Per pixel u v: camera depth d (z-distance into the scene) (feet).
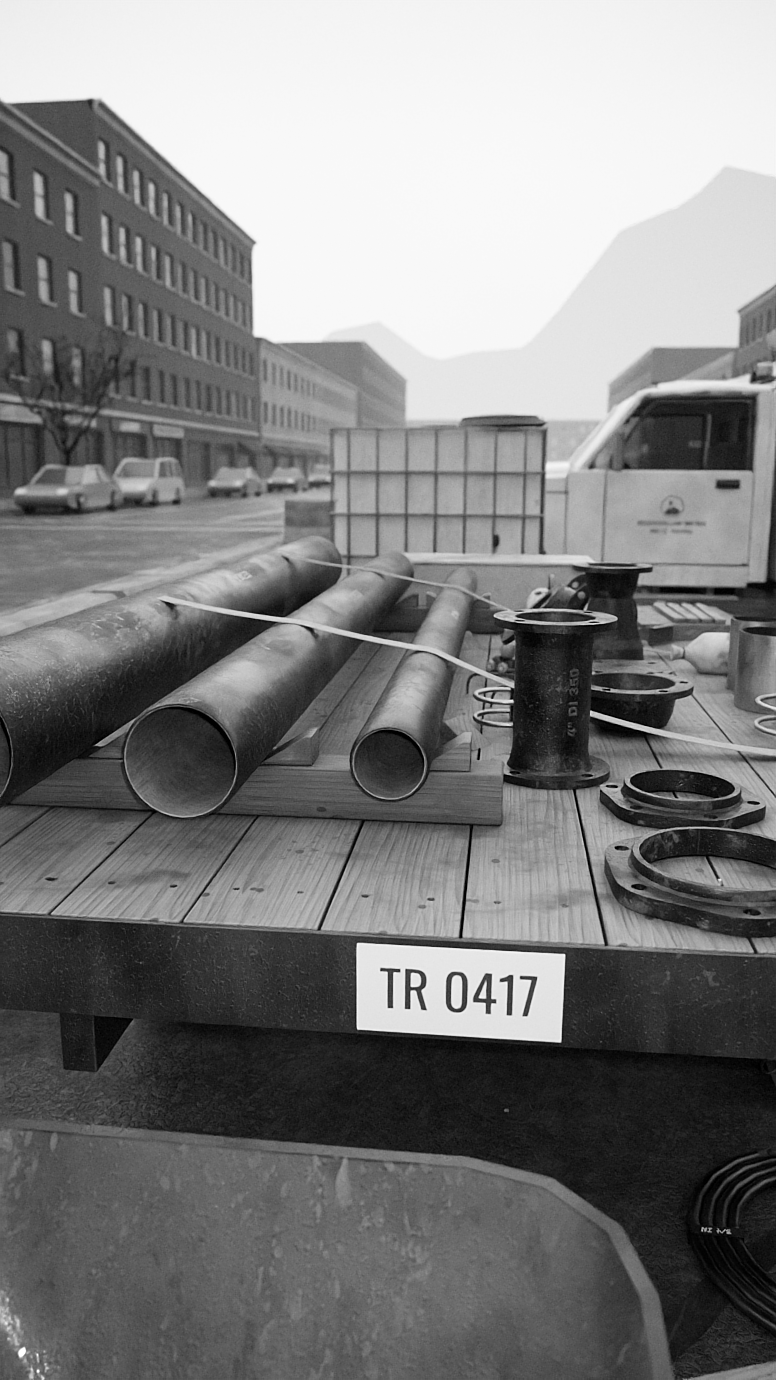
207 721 6.054
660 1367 2.681
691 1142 6.822
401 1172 3.493
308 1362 3.380
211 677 5.262
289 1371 3.372
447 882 4.886
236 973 4.427
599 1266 3.152
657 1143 6.813
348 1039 8.069
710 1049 4.247
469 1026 4.348
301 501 61.299
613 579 9.879
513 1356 3.266
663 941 4.274
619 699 7.336
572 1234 3.257
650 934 4.339
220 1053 7.862
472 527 18.796
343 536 19.105
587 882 4.885
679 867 5.078
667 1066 7.708
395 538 18.996
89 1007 4.543
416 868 5.058
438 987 4.329
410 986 4.343
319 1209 3.494
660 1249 5.868
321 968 4.376
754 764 6.878
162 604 7.129
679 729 7.804
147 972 4.475
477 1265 3.388
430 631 7.984
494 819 5.643
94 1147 3.612
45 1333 3.465
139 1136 3.610
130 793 5.860
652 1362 2.696
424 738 5.133
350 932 4.349
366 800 5.706
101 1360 3.429
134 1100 7.260
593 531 26.301
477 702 8.703
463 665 7.092
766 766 6.831
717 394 25.526
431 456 18.630
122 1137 3.605
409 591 14.226
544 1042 4.326
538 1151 6.733
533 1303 3.276
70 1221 3.567
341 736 7.555
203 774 5.459
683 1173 6.516
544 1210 3.352
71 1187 3.591
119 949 4.469
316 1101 7.266
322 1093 7.361
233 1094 7.342
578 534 26.359
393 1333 3.389
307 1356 3.388
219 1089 7.400
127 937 4.453
